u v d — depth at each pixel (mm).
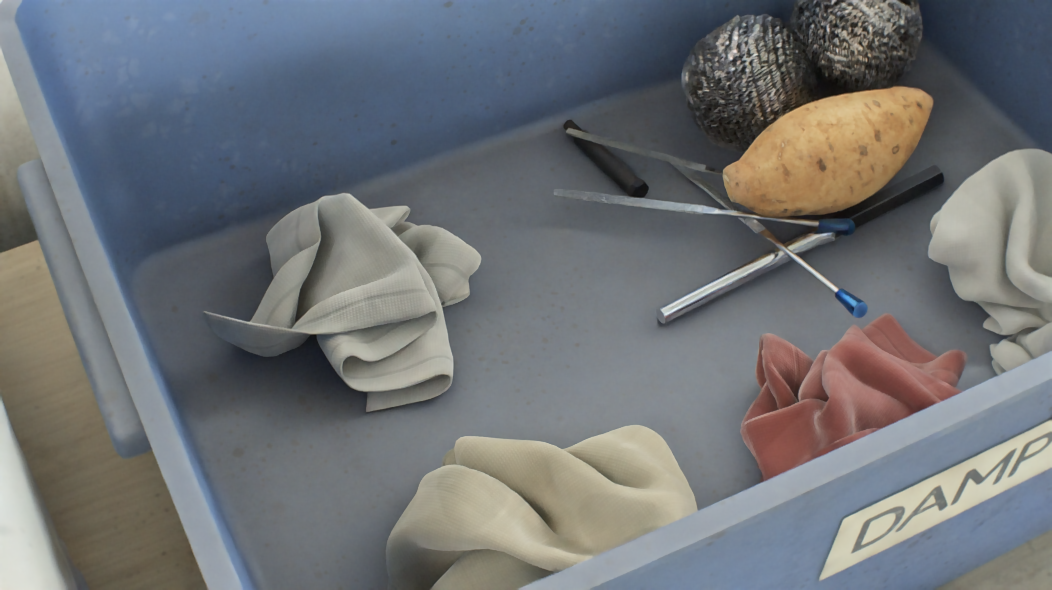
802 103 757
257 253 756
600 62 807
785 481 460
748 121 760
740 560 491
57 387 707
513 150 803
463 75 771
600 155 787
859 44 783
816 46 800
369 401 691
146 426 477
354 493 659
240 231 764
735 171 731
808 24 794
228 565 443
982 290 705
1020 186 711
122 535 651
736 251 753
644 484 608
